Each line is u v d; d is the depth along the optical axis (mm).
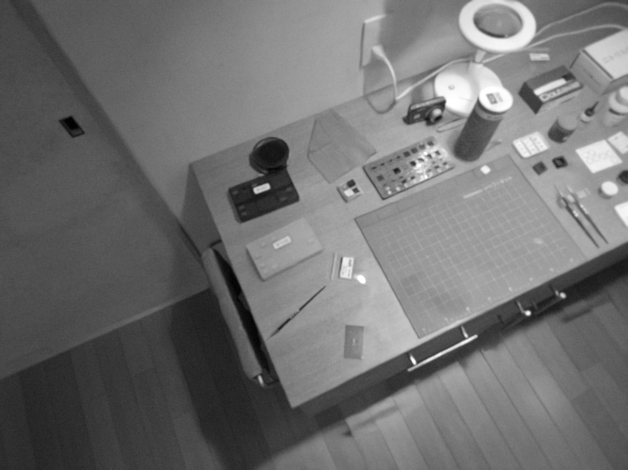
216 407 1591
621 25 1239
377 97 1155
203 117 982
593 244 974
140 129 933
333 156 1082
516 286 938
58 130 872
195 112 959
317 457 1516
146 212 1213
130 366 1654
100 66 775
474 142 997
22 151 877
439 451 1515
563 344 1650
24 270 1194
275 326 917
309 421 1563
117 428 1568
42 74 764
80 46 731
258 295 945
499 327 1681
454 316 915
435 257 968
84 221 1133
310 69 1001
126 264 1391
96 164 989
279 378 876
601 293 1732
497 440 1524
